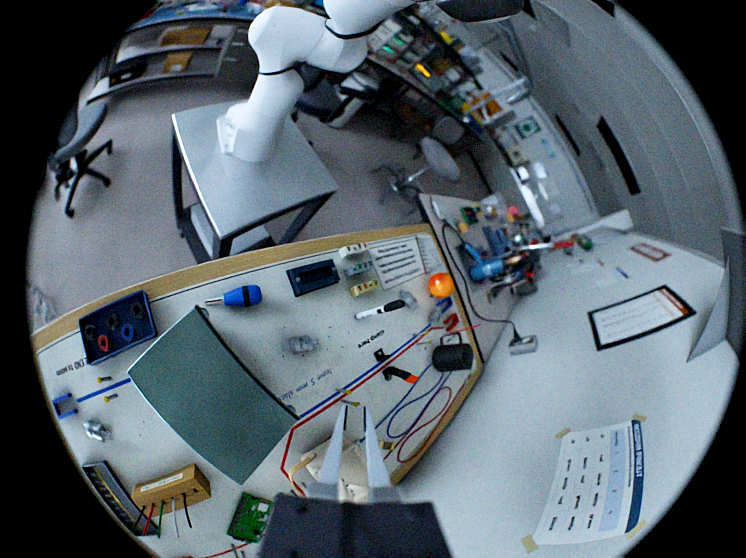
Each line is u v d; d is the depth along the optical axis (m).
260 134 0.396
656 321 0.350
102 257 0.440
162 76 0.481
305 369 0.353
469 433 0.501
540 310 1.071
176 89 0.730
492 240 1.306
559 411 0.393
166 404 0.106
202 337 0.151
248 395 0.165
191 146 0.337
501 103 4.307
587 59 0.756
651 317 0.385
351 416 0.379
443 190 3.135
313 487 0.078
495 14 0.084
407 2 0.133
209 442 0.120
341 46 0.236
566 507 0.146
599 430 0.253
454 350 0.538
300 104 0.881
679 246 0.462
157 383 0.106
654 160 0.771
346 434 0.358
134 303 0.170
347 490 0.254
